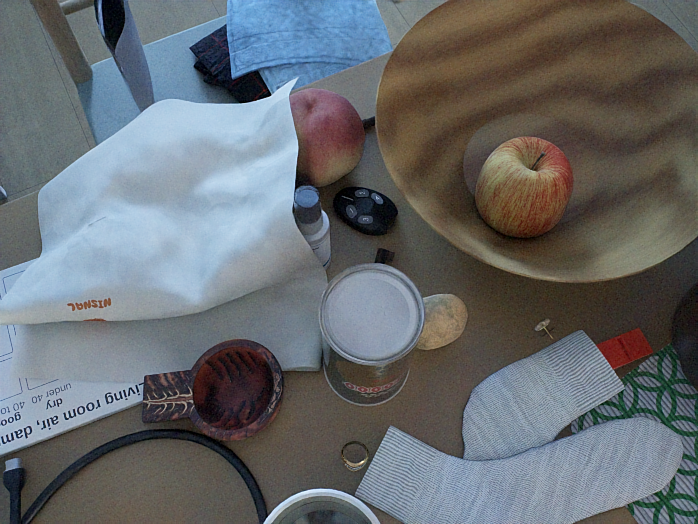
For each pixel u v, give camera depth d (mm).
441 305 537
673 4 1676
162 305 533
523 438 537
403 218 619
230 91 983
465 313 544
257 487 523
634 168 612
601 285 595
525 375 557
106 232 556
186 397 524
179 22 1647
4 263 600
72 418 542
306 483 531
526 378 556
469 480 519
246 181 567
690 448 539
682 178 574
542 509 513
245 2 1016
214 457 538
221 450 533
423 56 608
